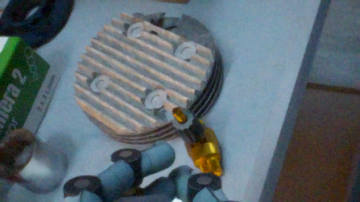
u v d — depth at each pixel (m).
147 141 0.391
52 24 0.504
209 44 0.389
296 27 0.401
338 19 1.393
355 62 1.302
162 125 0.365
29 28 0.507
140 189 0.200
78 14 0.516
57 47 0.501
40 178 0.387
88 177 0.172
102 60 0.421
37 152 0.376
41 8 0.503
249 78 0.392
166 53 0.390
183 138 0.336
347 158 0.975
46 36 0.502
